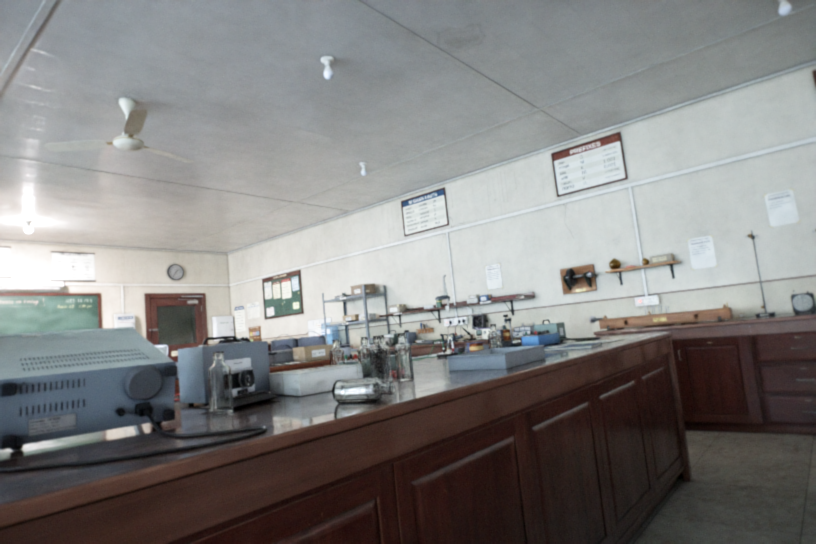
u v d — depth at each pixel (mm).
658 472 2623
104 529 696
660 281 5056
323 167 5793
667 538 2290
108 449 929
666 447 2792
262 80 3753
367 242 7743
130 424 1140
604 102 4749
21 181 5263
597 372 2136
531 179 5995
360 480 1087
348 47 3436
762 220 4512
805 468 3000
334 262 8222
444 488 1293
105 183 5587
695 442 3827
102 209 6534
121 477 717
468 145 5545
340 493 1041
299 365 3931
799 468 3012
